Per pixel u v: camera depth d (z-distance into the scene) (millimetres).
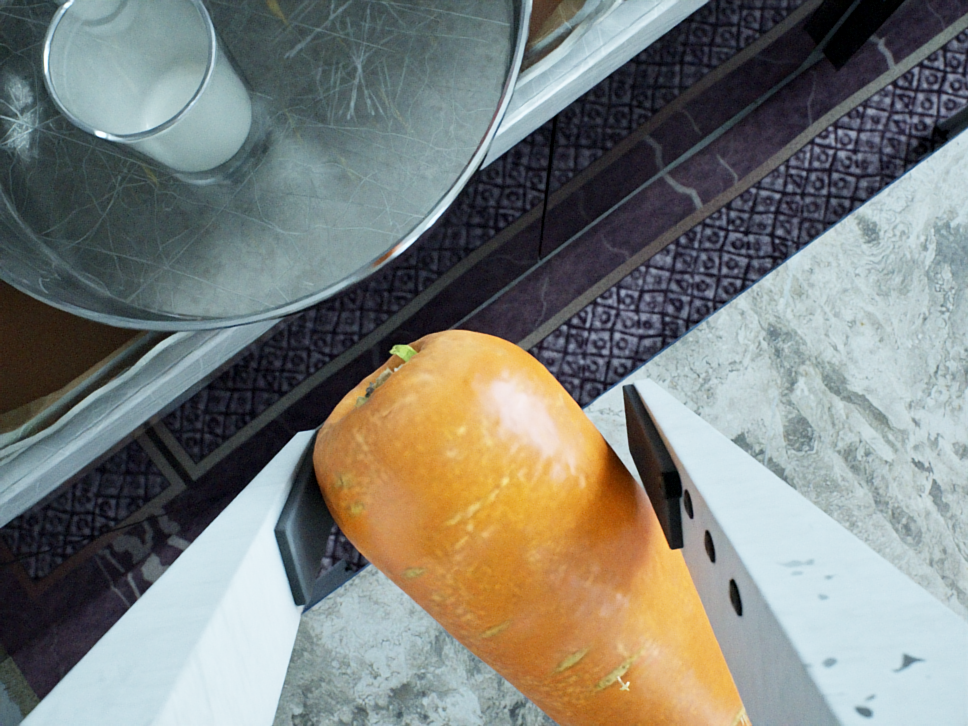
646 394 132
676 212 1320
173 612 89
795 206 1315
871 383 428
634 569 122
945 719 58
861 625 69
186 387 457
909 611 70
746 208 1317
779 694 75
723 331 431
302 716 427
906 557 423
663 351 431
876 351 429
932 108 1317
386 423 112
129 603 1311
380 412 113
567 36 414
